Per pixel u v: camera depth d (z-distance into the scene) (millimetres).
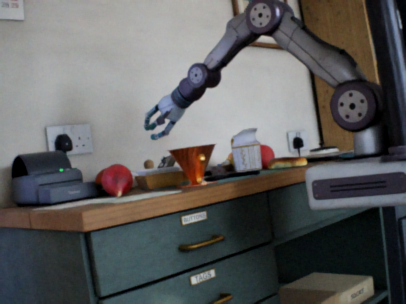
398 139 795
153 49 1701
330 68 999
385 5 791
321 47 1025
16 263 1049
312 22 2308
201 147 1088
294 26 1059
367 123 947
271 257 1152
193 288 976
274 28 1076
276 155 2107
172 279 942
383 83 808
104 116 1534
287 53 2251
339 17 2205
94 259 833
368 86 944
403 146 787
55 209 943
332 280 1606
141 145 1622
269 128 2094
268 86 2122
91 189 1143
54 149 1390
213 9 1937
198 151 1090
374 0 799
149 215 898
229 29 1153
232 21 1149
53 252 913
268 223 1157
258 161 1238
